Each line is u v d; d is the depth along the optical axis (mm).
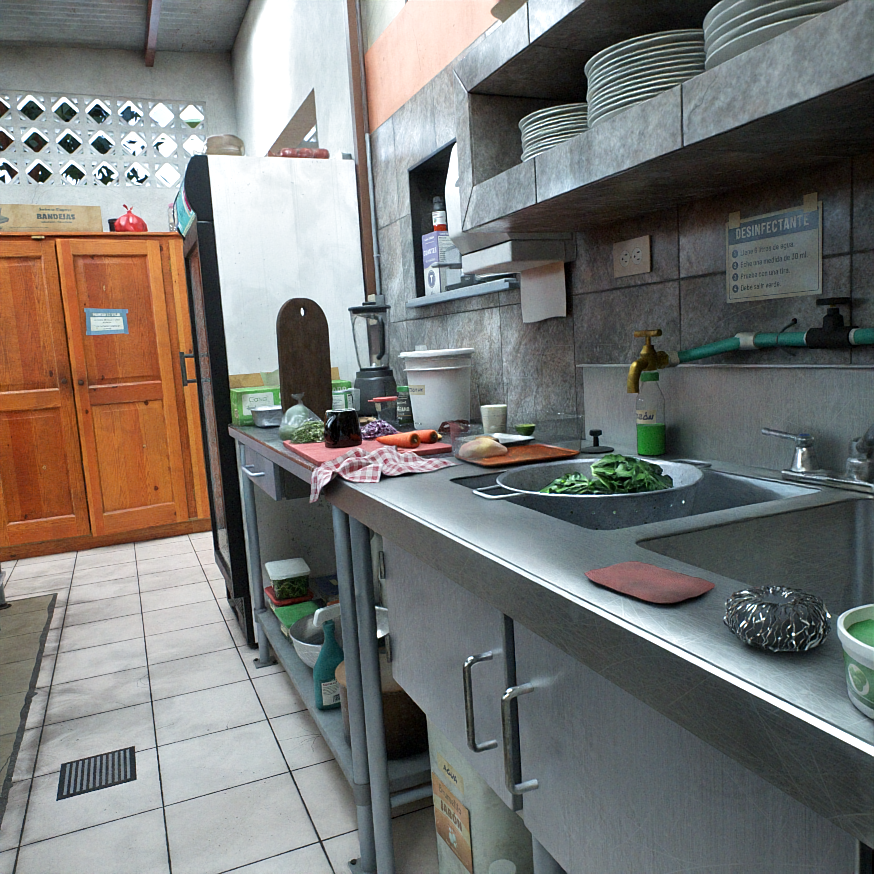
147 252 4630
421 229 2572
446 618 998
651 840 627
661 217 1422
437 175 2577
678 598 647
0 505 4450
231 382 2681
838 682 492
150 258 4641
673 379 1415
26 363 4440
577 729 718
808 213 1125
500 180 1368
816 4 829
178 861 1717
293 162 2795
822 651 539
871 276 1046
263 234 2776
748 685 488
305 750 2161
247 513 2709
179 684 2656
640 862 645
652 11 1135
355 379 2669
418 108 2402
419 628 1100
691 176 1116
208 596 3619
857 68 717
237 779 2035
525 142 1355
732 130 872
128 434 4652
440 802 1455
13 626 3372
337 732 1855
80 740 2303
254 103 4702
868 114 836
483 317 2142
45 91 4851
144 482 4723
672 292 1416
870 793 408
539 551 838
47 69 4843
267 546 2886
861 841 416
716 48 935
